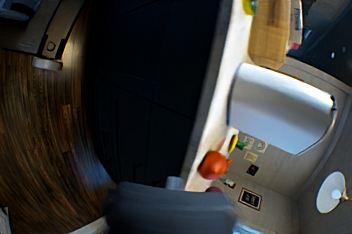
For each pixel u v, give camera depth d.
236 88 0.295
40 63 0.319
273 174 2.203
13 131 0.308
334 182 0.349
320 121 0.178
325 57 2.059
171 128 0.349
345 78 1.110
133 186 0.090
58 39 0.343
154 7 0.319
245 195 2.097
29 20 0.167
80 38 0.557
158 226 0.055
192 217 0.067
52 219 0.550
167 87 0.332
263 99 0.261
